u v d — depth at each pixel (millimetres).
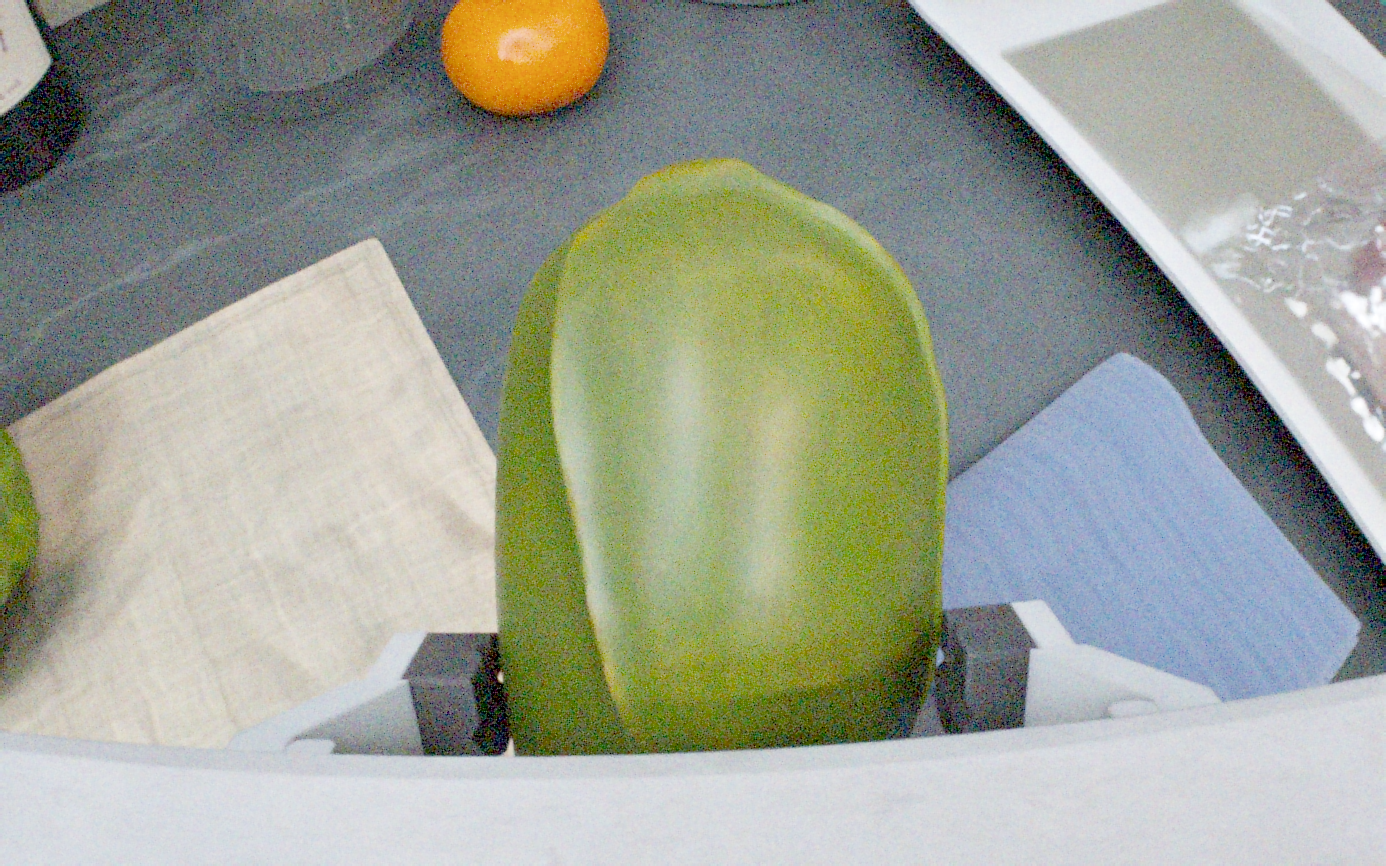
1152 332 378
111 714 274
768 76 420
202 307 344
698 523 106
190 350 334
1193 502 334
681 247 111
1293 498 350
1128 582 322
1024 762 81
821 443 109
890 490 115
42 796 77
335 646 294
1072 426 336
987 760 82
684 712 107
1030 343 369
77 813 75
